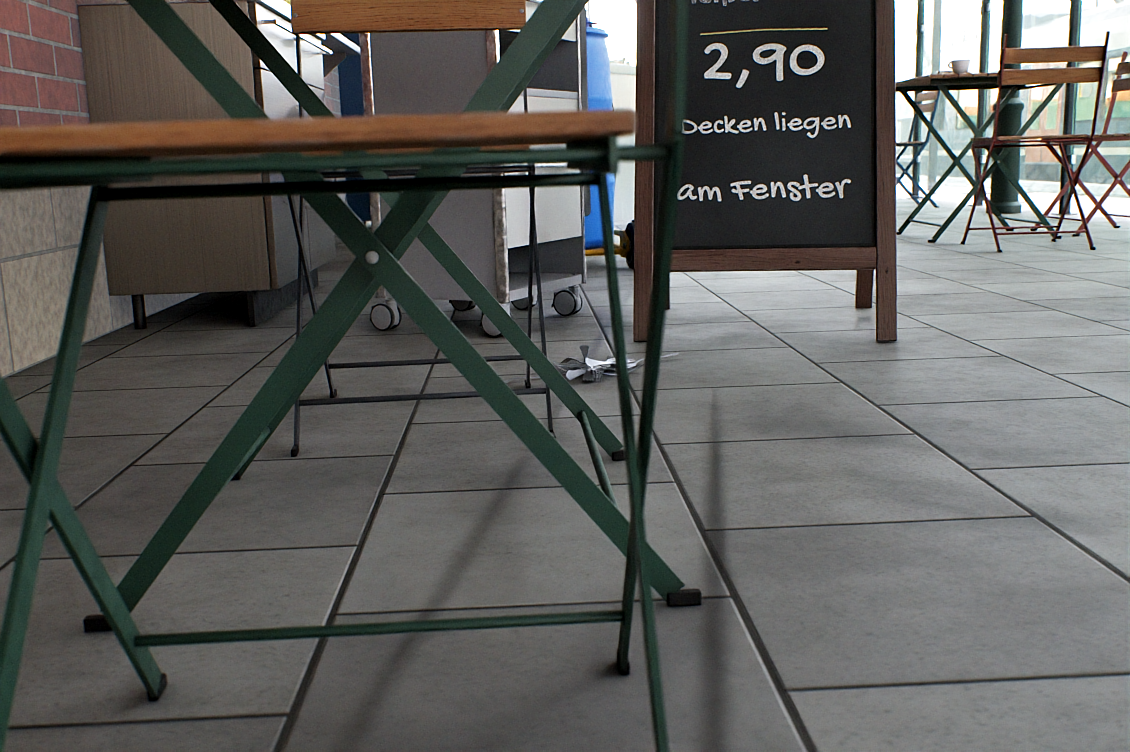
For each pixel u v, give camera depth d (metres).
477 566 1.215
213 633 0.883
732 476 1.521
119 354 2.682
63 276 2.753
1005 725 0.850
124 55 2.918
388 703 0.914
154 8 0.960
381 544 1.295
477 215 2.717
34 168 0.541
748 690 0.918
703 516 1.358
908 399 1.949
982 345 2.446
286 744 0.855
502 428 1.831
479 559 1.236
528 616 0.896
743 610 1.077
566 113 0.552
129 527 1.384
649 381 0.677
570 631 1.042
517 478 1.543
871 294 3.037
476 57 2.637
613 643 1.014
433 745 0.847
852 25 2.579
